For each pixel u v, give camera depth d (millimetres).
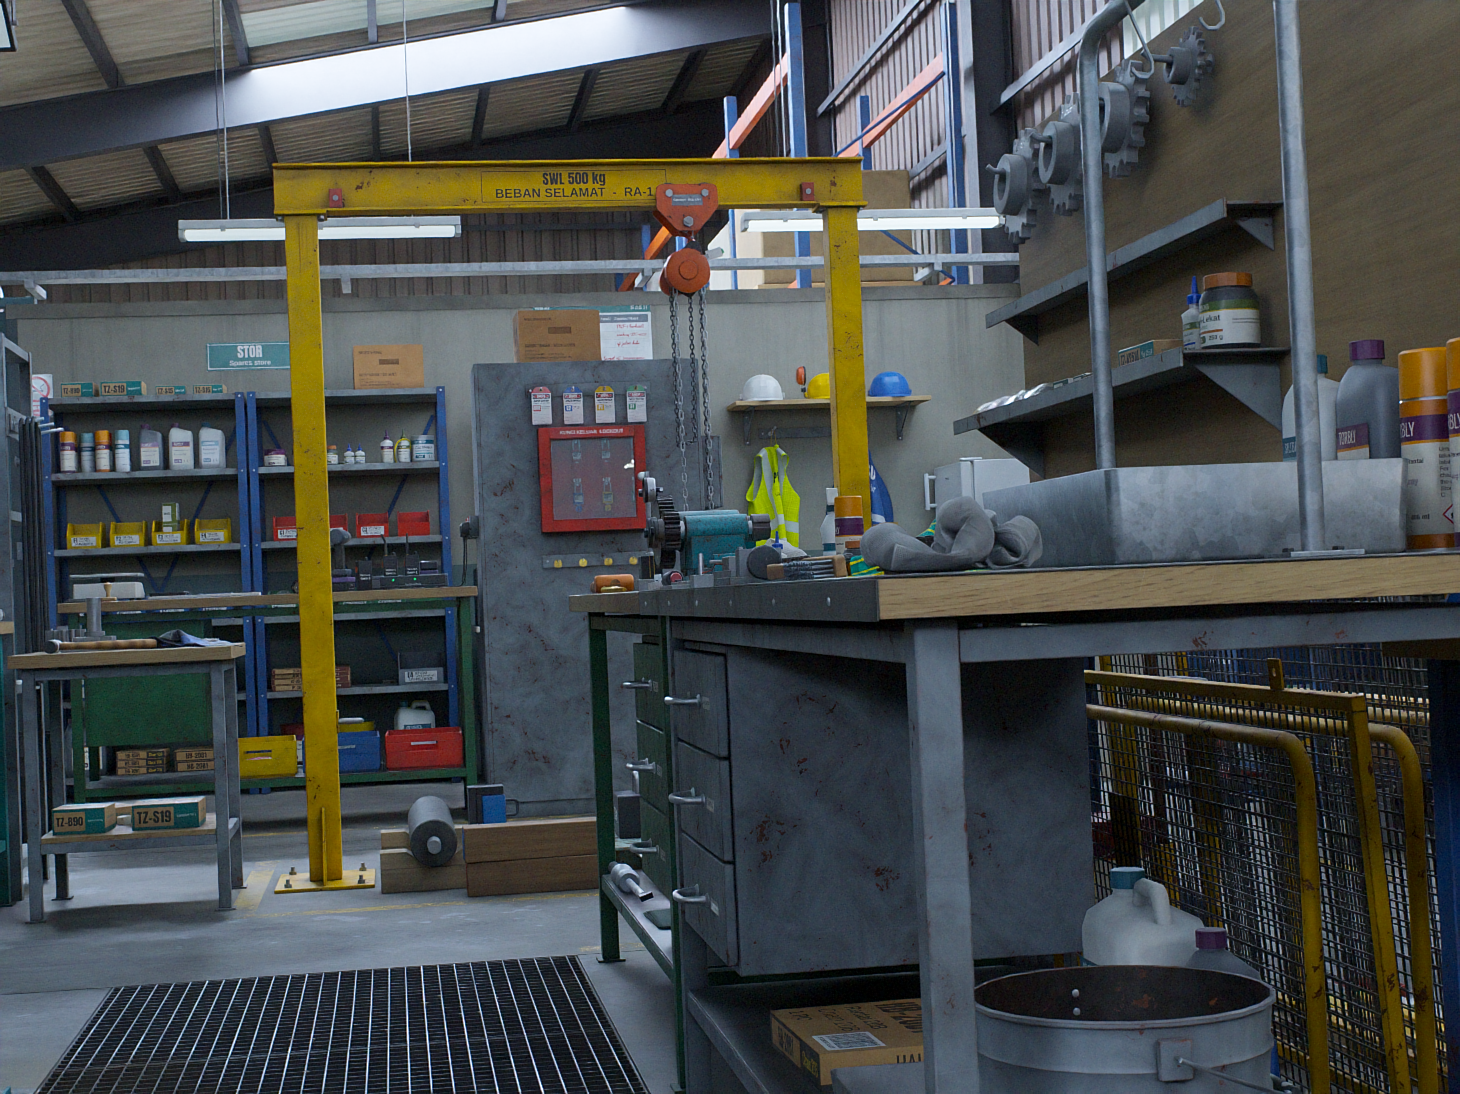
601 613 5094
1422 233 2300
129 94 16844
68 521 10543
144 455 10237
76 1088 3984
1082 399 3239
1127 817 3639
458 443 10850
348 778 8499
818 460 11135
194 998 4839
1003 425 3645
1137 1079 1980
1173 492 2006
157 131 16868
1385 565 1930
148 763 10147
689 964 3555
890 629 2011
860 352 7036
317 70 17076
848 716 3136
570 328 8990
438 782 10412
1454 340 2045
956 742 1892
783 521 10945
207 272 10557
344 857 7437
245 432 10682
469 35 17272
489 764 8555
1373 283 2418
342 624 10733
